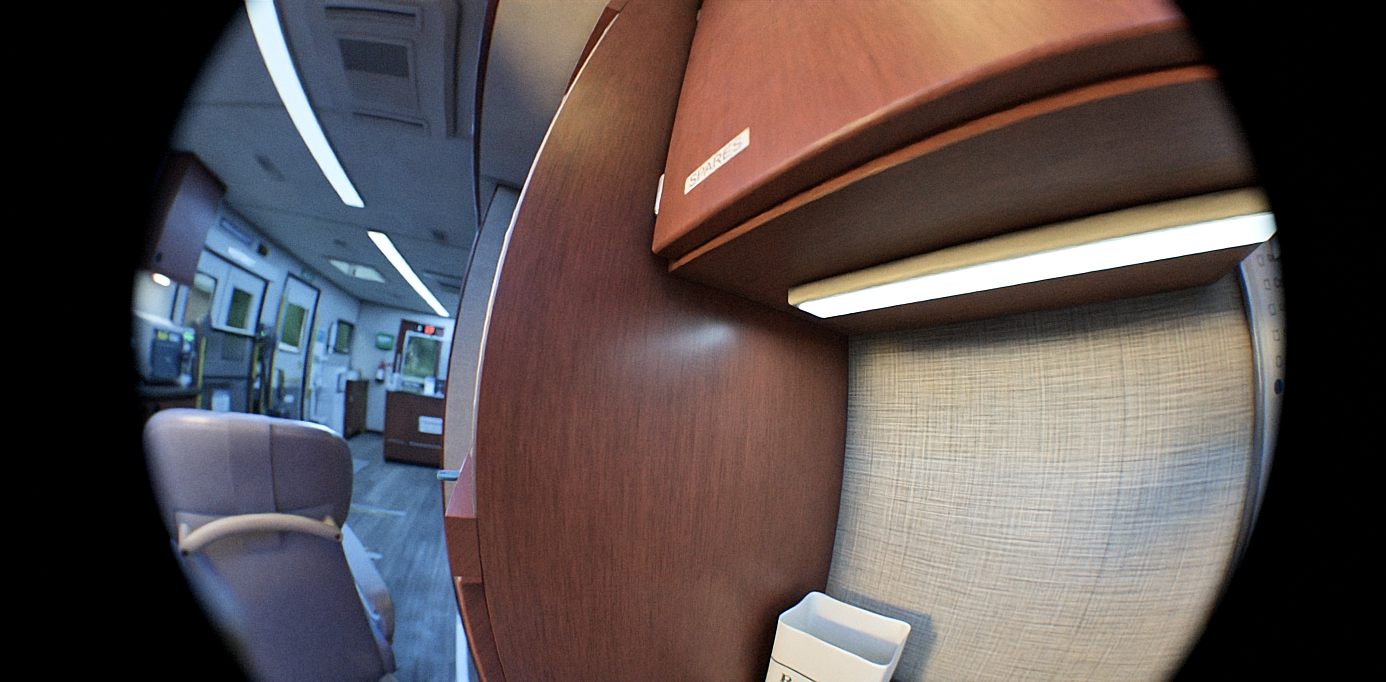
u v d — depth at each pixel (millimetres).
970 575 206
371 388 3057
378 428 3047
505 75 449
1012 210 99
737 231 173
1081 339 169
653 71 250
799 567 307
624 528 191
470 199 1133
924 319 295
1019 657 108
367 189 855
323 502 289
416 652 498
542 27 355
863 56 87
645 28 249
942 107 69
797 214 145
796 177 126
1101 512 112
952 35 55
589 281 199
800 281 233
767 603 269
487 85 462
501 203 858
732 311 278
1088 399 155
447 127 651
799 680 197
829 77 102
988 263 126
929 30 61
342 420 2284
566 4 316
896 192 113
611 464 194
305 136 373
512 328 165
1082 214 77
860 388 388
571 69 473
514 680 109
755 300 290
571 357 187
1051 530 152
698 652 207
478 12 339
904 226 138
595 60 209
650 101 244
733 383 269
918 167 95
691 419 238
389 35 260
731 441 261
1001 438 229
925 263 156
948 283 156
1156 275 75
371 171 753
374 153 664
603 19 235
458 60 453
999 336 250
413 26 273
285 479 198
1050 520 157
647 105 242
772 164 126
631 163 227
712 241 192
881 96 82
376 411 3066
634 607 182
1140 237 50
